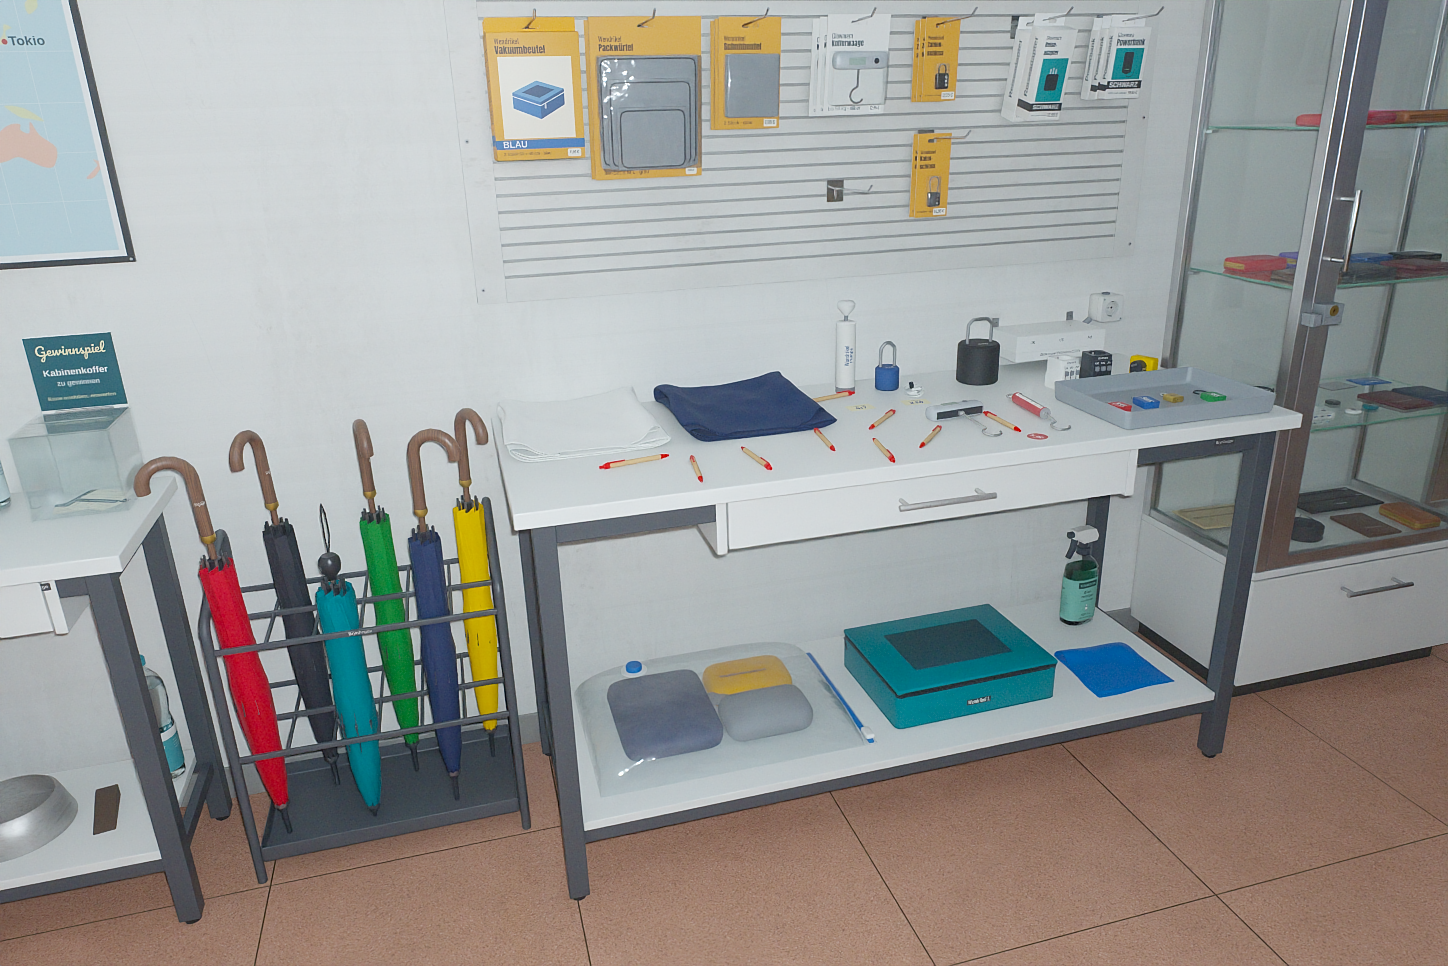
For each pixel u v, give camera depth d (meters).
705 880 2.027
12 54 1.760
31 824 1.901
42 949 1.906
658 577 2.450
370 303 2.062
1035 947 1.842
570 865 1.945
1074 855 2.064
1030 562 2.750
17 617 1.686
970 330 2.465
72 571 1.650
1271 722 2.482
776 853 2.095
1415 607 2.610
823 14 2.094
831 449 1.904
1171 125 2.434
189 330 1.985
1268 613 2.470
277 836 2.109
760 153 2.152
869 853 2.087
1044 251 2.417
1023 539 2.718
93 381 1.904
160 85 1.839
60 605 1.700
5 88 1.773
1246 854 2.052
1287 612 2.487
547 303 2.161
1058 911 1.922
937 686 2.178
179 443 2.048
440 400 2.165
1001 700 2.245
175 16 1.811
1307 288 2.180
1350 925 1.869
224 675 2.232
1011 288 2.459
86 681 2.153
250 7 1.838
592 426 2.045
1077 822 2.158
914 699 2.171
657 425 1.984
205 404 2.038
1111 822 2.155
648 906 1.965
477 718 2.072
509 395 2.203
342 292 2.040
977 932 1.879
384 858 2.115
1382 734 2.423
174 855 1.894
